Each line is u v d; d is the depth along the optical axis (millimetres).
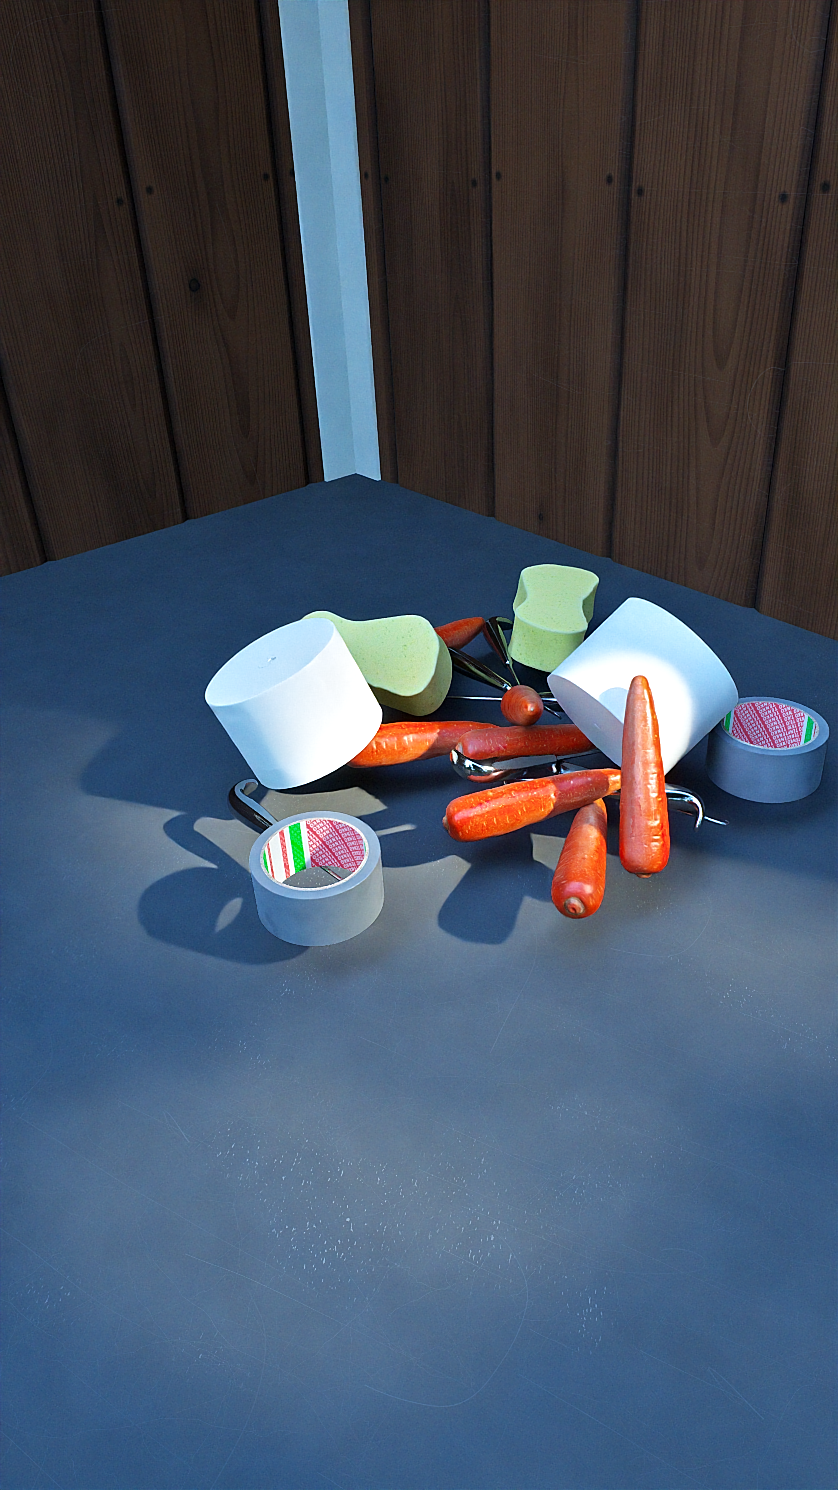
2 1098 748
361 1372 576
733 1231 634
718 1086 724
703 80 1133
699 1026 770
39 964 862
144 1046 782
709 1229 636
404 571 1506
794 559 1265
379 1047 769
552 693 971
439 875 931
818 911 866
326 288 1716
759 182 1128
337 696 930
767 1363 569
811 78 1049
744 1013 778
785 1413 547
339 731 935
